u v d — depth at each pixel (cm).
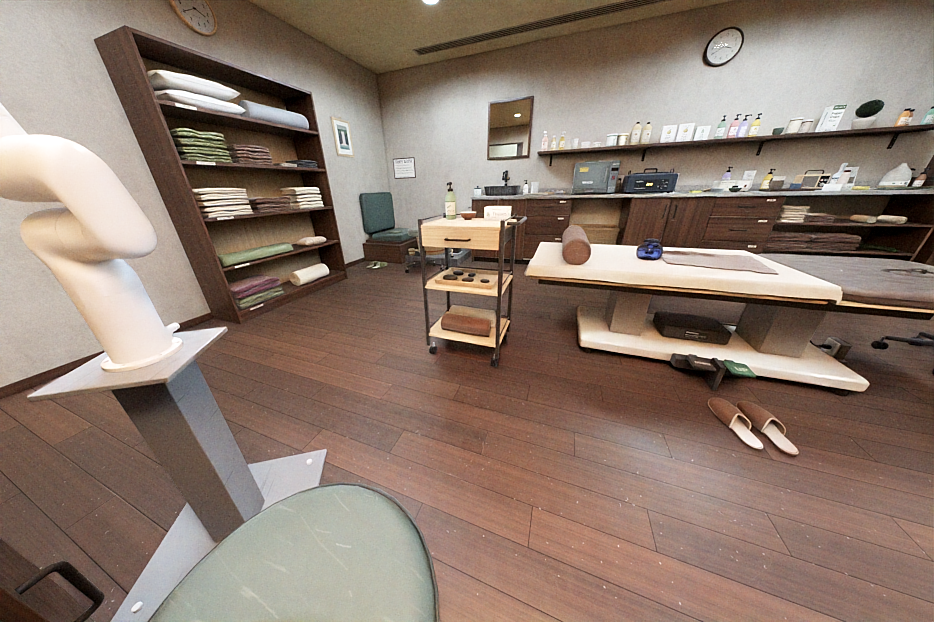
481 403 131.6
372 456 107.0
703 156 287.5
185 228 194.8
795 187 243.7
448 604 68.5
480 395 136.7
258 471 101.2
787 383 138.9
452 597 69.6
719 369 129.6
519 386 142.0
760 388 136.1
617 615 66.0
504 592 70.2
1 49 132.5
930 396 128.3
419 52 320.2
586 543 79.3
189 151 177.0
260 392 143.0
